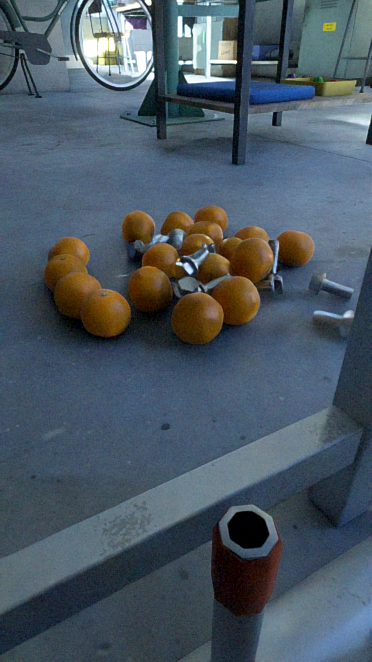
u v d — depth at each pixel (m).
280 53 1.666
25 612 0.175
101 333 0.485
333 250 0.703
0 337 0.508
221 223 0.730
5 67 3.342
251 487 0.215
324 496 0.301
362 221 0.816
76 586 0.183
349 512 0.293
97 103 2.716
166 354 0.473
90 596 0.193
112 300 0.479
